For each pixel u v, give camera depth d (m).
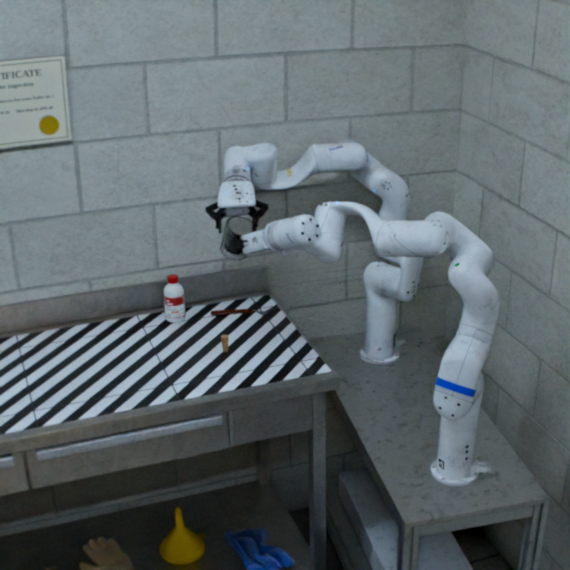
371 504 3.036
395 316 2.894
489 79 2.734
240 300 2.832
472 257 2.131
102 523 2.960
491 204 2.861
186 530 2.830
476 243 2.204
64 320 2.655
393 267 2.805
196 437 2.383
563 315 2.617
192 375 2.422
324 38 2.622
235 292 2.858
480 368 2.157
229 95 2.582
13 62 2.274
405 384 2.824
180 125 2.561
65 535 2.896
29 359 2.460
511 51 2.600
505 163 2.744
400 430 2.599
